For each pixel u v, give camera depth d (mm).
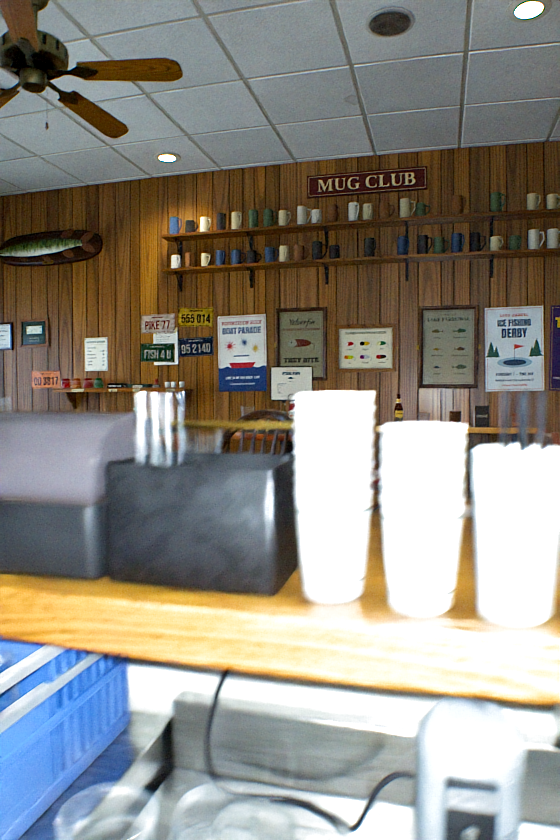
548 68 3139
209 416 4806
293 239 4576
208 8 2662
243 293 4699
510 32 2821
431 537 524
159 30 2826
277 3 2637
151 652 568
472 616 529
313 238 4537
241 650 545
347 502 558
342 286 4497
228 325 4733
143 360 4929
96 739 734
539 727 717
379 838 672
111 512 622
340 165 4462
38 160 4437
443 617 528
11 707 591
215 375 4779
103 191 4965
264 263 4475
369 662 516
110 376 5014
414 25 2788
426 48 2984
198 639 555
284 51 3024
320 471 559
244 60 3110
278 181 4586
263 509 580
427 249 4232
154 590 603
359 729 741
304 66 3171
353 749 744
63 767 671
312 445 562
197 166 4620
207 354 4786
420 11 2677
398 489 530
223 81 3338
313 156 4430
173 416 4884
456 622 518
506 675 487
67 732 674
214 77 3282
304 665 531
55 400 5158
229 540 590
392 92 3450
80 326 5068
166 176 4817
